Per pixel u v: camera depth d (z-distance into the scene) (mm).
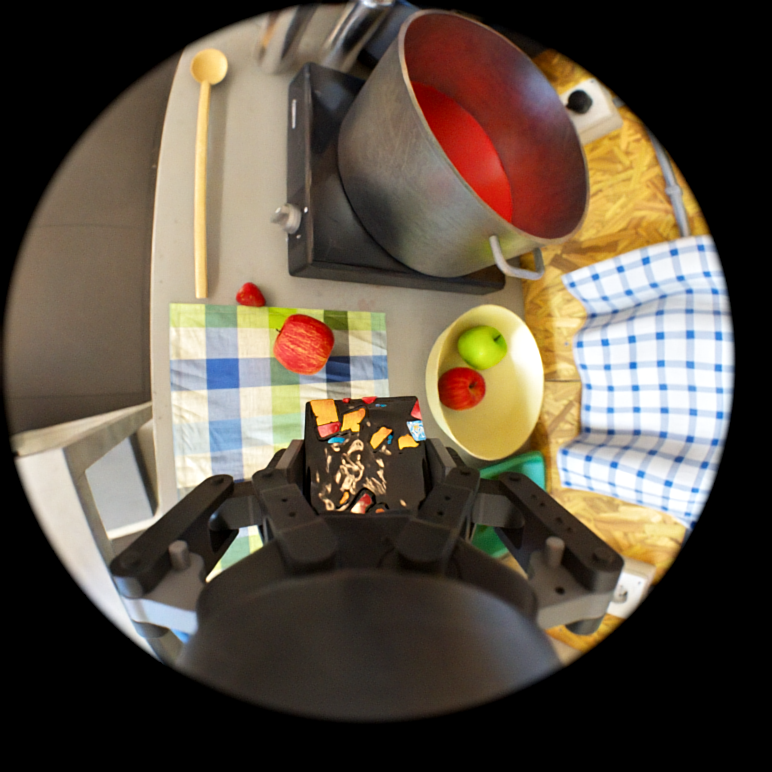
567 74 477
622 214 444
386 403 173
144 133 1063
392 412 170
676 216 360
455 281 454
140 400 1045
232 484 120
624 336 396
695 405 338
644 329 372
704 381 316
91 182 978
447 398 462
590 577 71
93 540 283
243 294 353
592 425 462
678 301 351
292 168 380
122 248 1033
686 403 347
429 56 353
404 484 150
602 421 446
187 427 339
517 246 318
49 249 914
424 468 154
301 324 342
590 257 497
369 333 450
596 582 70
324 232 358
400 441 161
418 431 164
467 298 545
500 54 342
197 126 354
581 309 517
